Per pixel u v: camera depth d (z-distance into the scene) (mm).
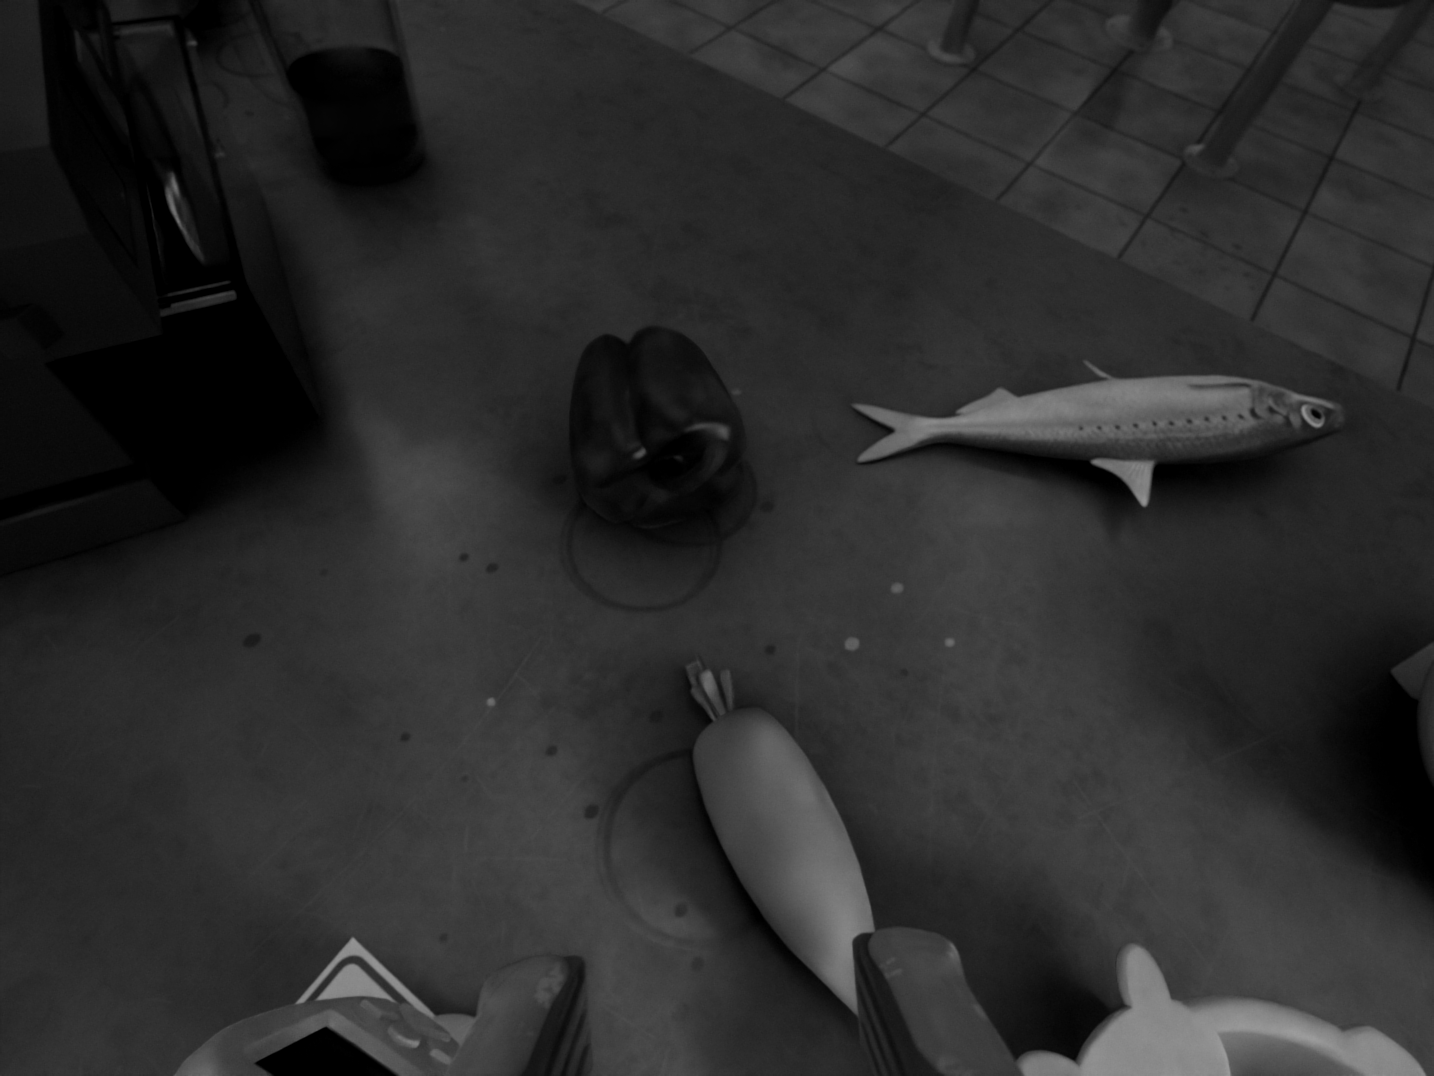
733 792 260
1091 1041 212
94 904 260
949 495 380
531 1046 87
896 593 348
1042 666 335
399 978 256
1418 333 1646
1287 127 2054
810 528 363
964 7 2009
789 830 250
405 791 287
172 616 316
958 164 1844
